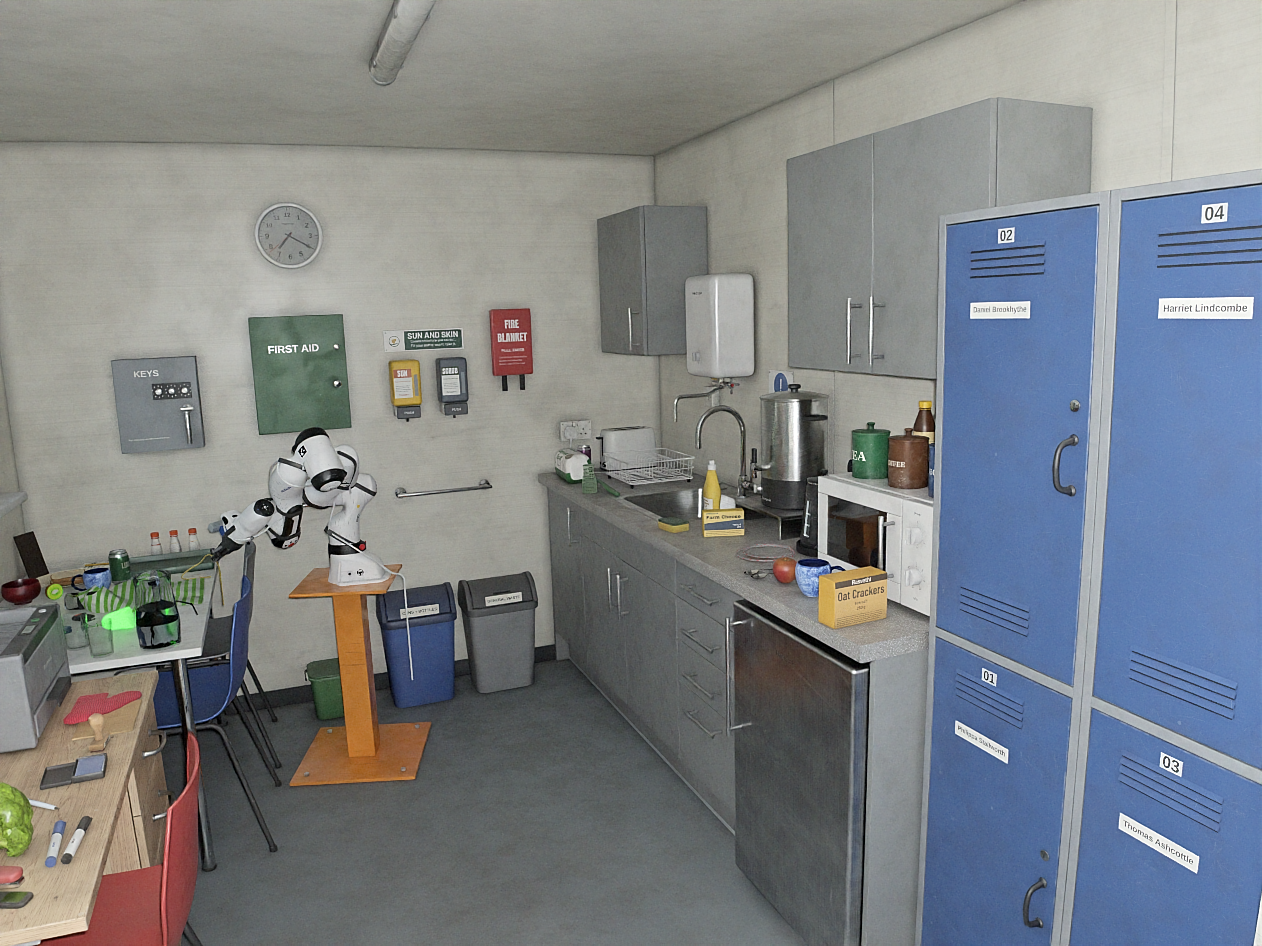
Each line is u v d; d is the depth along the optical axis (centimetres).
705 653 270.3
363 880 258.7
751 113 325.3
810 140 293.9
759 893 248.3
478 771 322.2
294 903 248.2
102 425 339.9
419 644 374.1
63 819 160.1
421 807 298.5
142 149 331.2
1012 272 161.9
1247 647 126.5
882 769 196.4
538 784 312.0
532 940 231.6
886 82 255.7
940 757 193.2
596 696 384.2
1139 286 138.0
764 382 336.7
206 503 358.6
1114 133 188.3
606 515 329.4
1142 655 143.5
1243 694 127.5
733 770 259.7
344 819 291.8
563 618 408.2
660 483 377.8
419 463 389.5
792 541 276.4
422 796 305.6
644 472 366.7
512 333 392.6
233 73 247.1
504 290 392.6
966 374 175.9
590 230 403.4
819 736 207.0
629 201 408.4
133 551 350.6
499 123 329.2
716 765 270.2
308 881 258.4
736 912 240.5
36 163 318.4
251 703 323.1
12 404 326.9
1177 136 174.8
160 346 343.8
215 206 344.0
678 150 385.1
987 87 220.4
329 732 352.2
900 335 216.0
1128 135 185.2
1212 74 166.3
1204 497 131.1
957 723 185.2
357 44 227.2
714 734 263.7
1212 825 133.3
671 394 415.7
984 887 183.1
